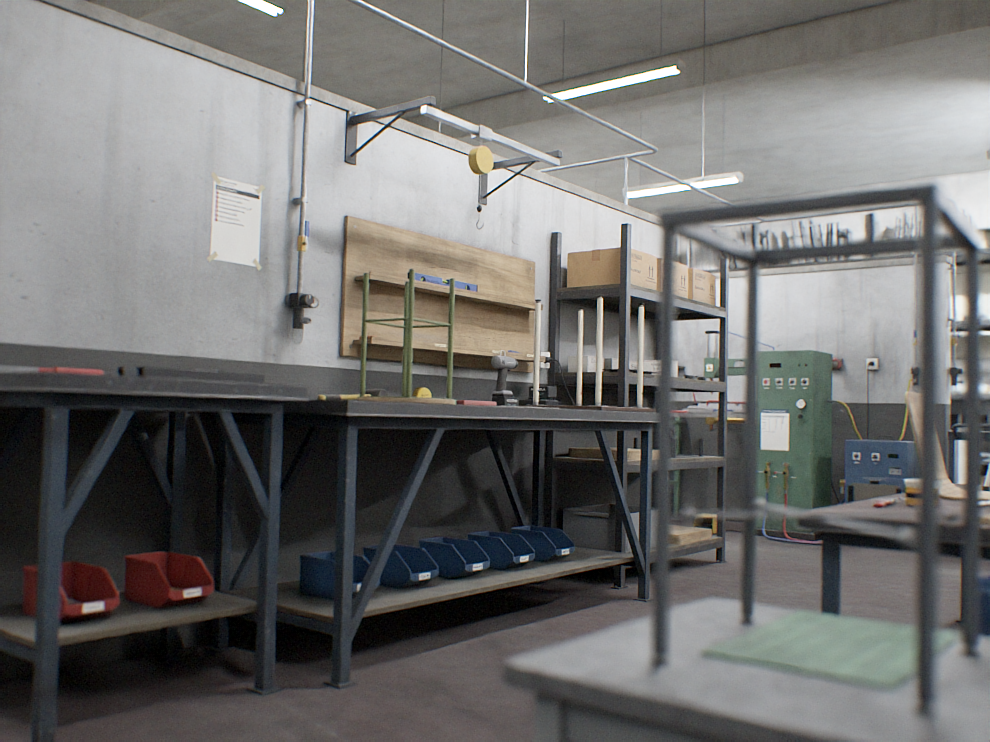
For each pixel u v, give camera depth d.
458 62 8.641
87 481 2.293
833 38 7.393
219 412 2.600
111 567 2.969
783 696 1.263
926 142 10.637
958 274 11.975
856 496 6.498
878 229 12.494
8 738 2.253
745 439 1.746
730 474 7.810
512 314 4.623
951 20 6.843
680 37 7.933
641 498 4.283
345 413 2.758
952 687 1.320
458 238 4.337
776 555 5.805
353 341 3.775
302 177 3.553
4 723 2.359
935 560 1.205
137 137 3.058
